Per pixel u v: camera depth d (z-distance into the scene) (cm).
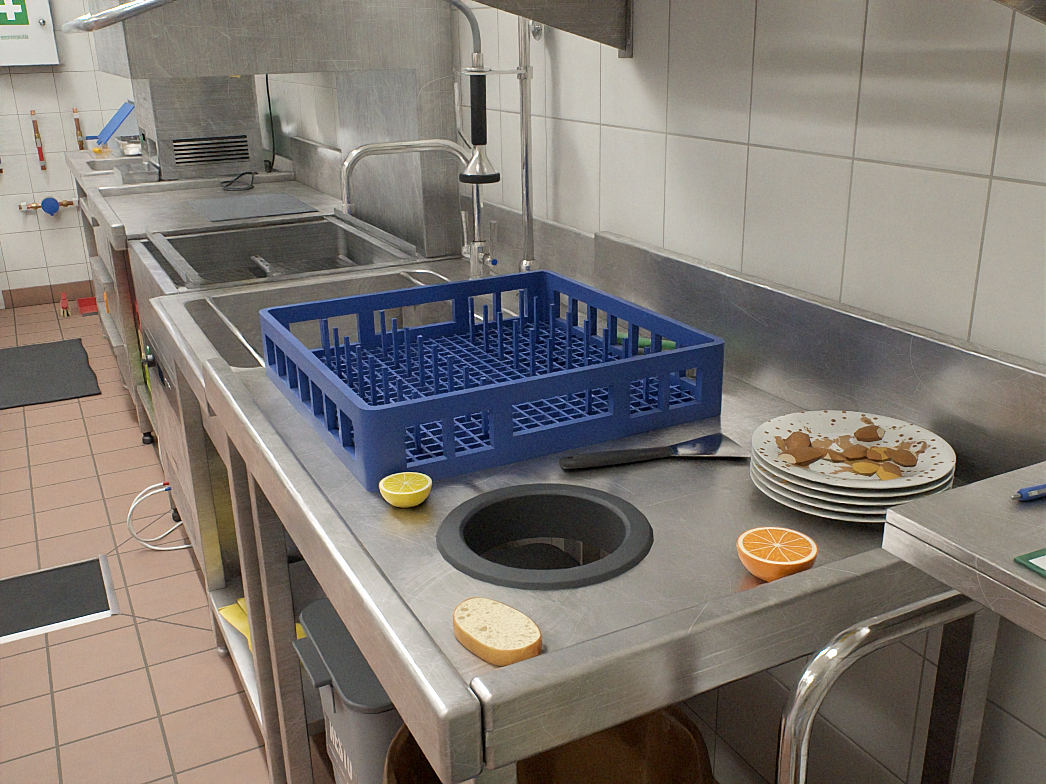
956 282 111.6
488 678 74.9
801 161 130.2
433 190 229.6
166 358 227.5
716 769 175.5
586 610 88.8
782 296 133.9
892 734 133.8
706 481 113.4
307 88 330.8
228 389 137.3
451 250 236.2
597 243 174.9
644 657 78.6
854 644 77.2
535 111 192.5
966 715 109.8
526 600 90.6
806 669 77.4
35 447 353.9
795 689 77.3
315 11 204.1
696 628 80.8
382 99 241.0
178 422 228.6
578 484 113.4
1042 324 103.0
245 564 166.0
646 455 118.4
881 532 101.2
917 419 116.6
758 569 90.5
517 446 119.0
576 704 76.8
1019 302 104.9
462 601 90.7
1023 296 104.4
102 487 321.1
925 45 109.8
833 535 100.8
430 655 77.8
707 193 149.1
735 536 101.1
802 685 76.8
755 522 103.8
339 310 155.0
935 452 106.4
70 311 525.6
